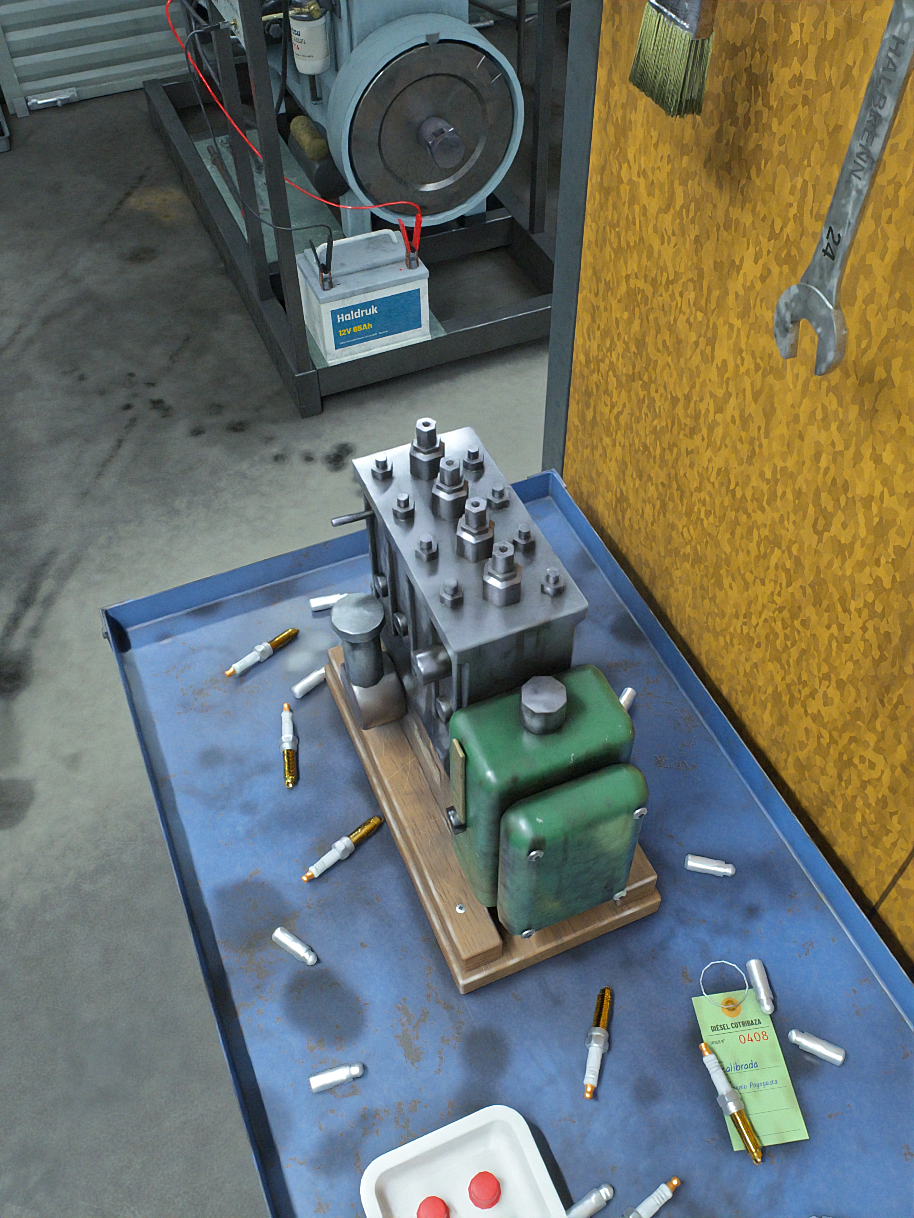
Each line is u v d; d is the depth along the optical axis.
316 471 2.280
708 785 0.863
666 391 0.911
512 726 0.631
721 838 0.833
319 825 0.843
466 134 2.369
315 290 2.199
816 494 0.755
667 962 0.770
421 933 0.786
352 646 0.735
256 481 2.262
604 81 0.847
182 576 2.091
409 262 2.228
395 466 0.705
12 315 2.658
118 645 0.961
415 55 2.185
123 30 3.324
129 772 1.807
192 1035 1.526
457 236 2.683
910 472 0.656
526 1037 0.737
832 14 0.596
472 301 2.673
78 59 3.331
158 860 1.702
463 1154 0.683
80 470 2.290
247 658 0.934
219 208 2.745
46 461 2.310
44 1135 1.441
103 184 3.066
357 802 0.856
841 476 0.721
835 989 0.756
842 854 0.875
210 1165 1.416
